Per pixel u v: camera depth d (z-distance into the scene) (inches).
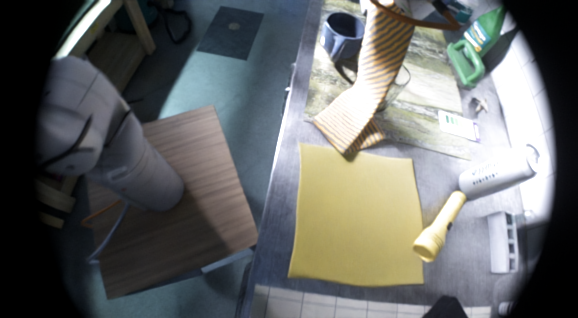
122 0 46.59
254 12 75.57
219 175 19.37
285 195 16.56
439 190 18.50
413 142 19.86
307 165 17.54
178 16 70.78
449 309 13.59
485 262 16.61
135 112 55.62
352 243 15.78
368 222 16.54
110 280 15.10
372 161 18.49
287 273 14.61
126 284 15.21
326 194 16.92
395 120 20.50
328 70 21.67
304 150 18.02
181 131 20.41
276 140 58.05
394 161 18.79
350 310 14.19
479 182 16.66
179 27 68.82
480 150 20.88
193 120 20.99
